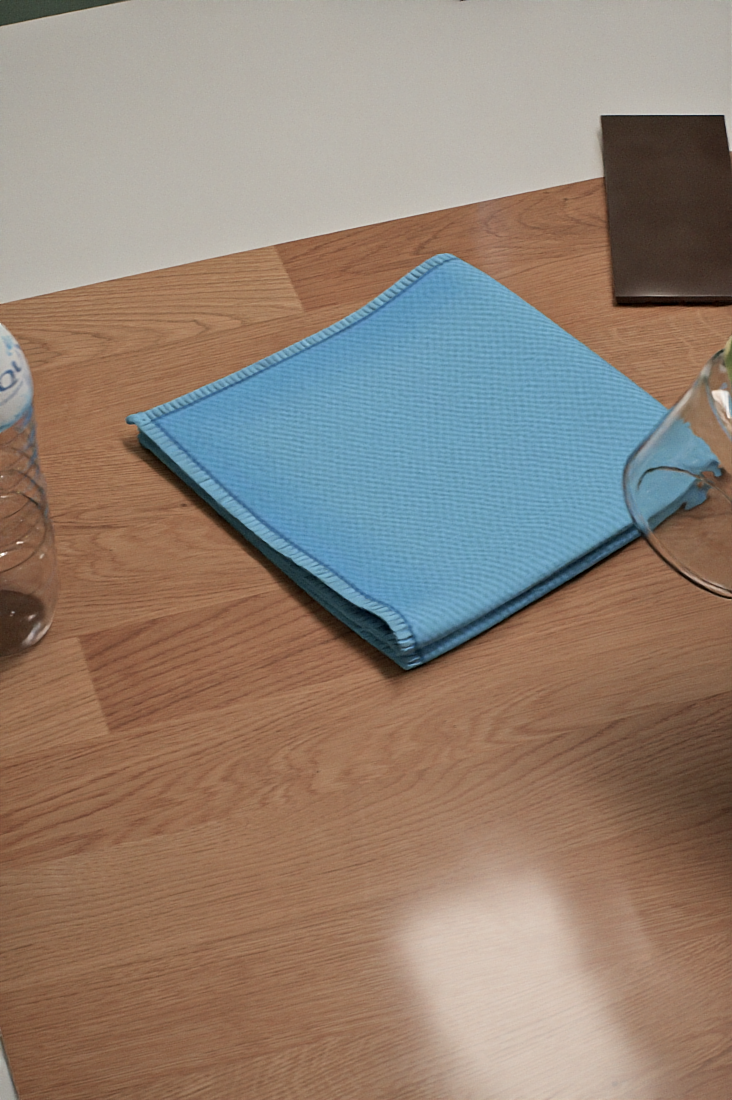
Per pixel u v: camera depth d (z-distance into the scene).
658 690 1.265
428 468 1.354
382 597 1.281
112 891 1.192
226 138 1.573
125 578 1.325
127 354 1.439
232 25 1.654
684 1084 1.113
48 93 1.610
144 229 1.516
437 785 1.229
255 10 1.664
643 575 1.316
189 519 1.352
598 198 1.521
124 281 1.481
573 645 1.286
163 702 1.268
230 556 1.333
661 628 1.292
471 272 1.447
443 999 1.147
